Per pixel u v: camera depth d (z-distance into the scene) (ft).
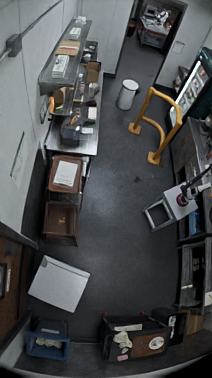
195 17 7.847
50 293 5.115
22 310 5.548
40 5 2.894
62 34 5.966
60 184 6.965
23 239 5.313
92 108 8.510
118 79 14.178
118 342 4.545
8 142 3.472
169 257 8.744
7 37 2.206
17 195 4.530
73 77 4.839
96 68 9.398
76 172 7.267
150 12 20.290
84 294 7.562
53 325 6.029
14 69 2.917
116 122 12.032
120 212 9.527
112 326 5.677
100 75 9.772
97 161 10.614
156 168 10.929
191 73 8.743
